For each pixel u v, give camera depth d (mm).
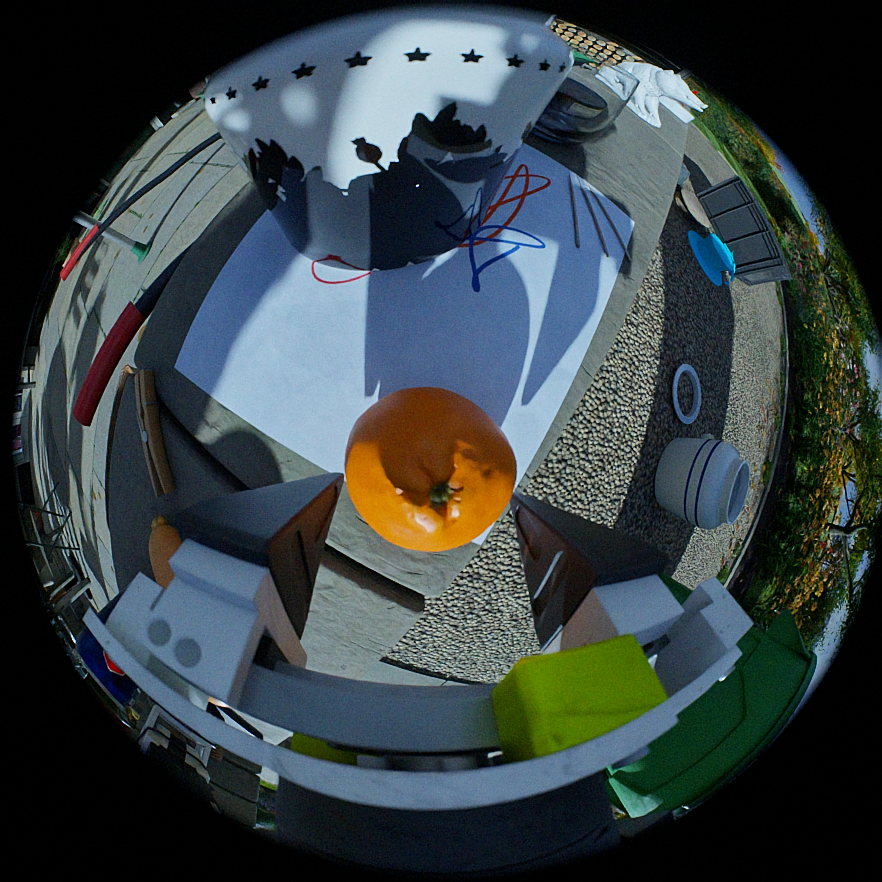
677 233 637
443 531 73
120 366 430
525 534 87
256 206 84
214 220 78
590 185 113
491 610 676
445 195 61
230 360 98
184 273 81
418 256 99
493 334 118
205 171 344
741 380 803
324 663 127
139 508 91
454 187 58
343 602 123
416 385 115
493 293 115
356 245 80
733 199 399
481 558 644
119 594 57
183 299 84
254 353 100
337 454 113
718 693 169
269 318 99
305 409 108
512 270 115
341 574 122
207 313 90
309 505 62
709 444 550
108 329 367
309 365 106
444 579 130
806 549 610
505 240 112
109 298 327
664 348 669
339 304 104
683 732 151
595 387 636
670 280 649
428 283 110
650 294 638
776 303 962
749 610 849
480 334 117
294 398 107
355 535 119
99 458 428
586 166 111
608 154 111
